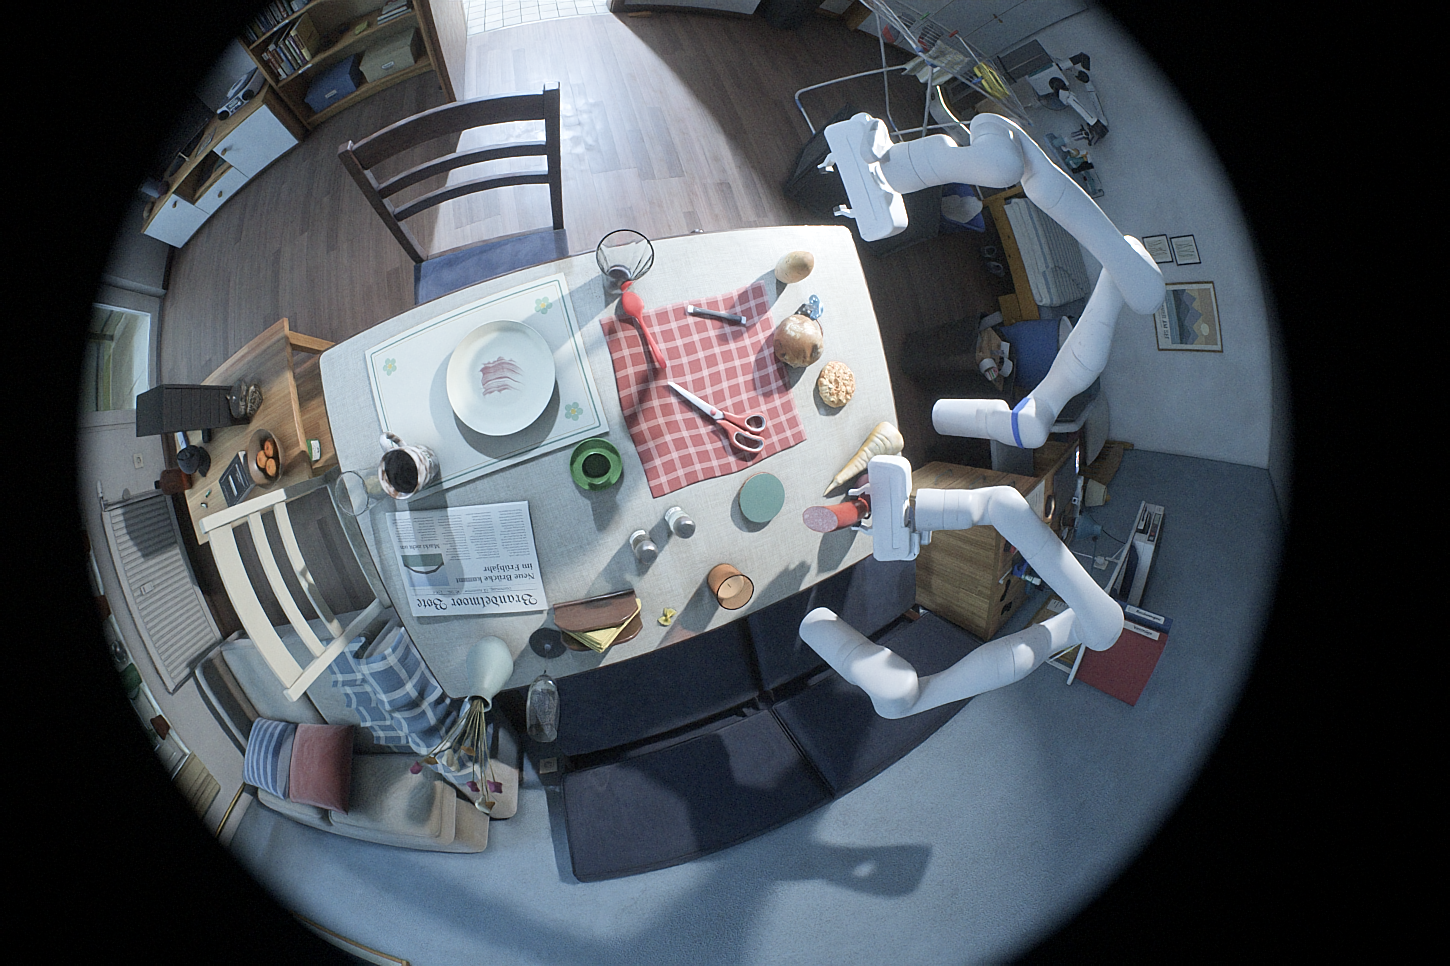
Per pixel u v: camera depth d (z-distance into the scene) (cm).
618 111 123.1
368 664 66.2
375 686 66.0
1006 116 151.7
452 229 113.1
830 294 73.8
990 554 107.3
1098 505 142.2
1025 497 105.3
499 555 60.9
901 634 124.8
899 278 167.3
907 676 50.4
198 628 55.7
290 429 69.8
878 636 141.1
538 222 122.3
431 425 56.1
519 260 81.7
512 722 136.0
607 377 64.0
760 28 132.8
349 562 112.2
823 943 27.3
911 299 170.4
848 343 75.9
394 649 72.9
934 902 26.6
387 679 67.5
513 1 92.1
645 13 112.9
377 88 82.0
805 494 76.1
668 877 59.8
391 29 57.4
